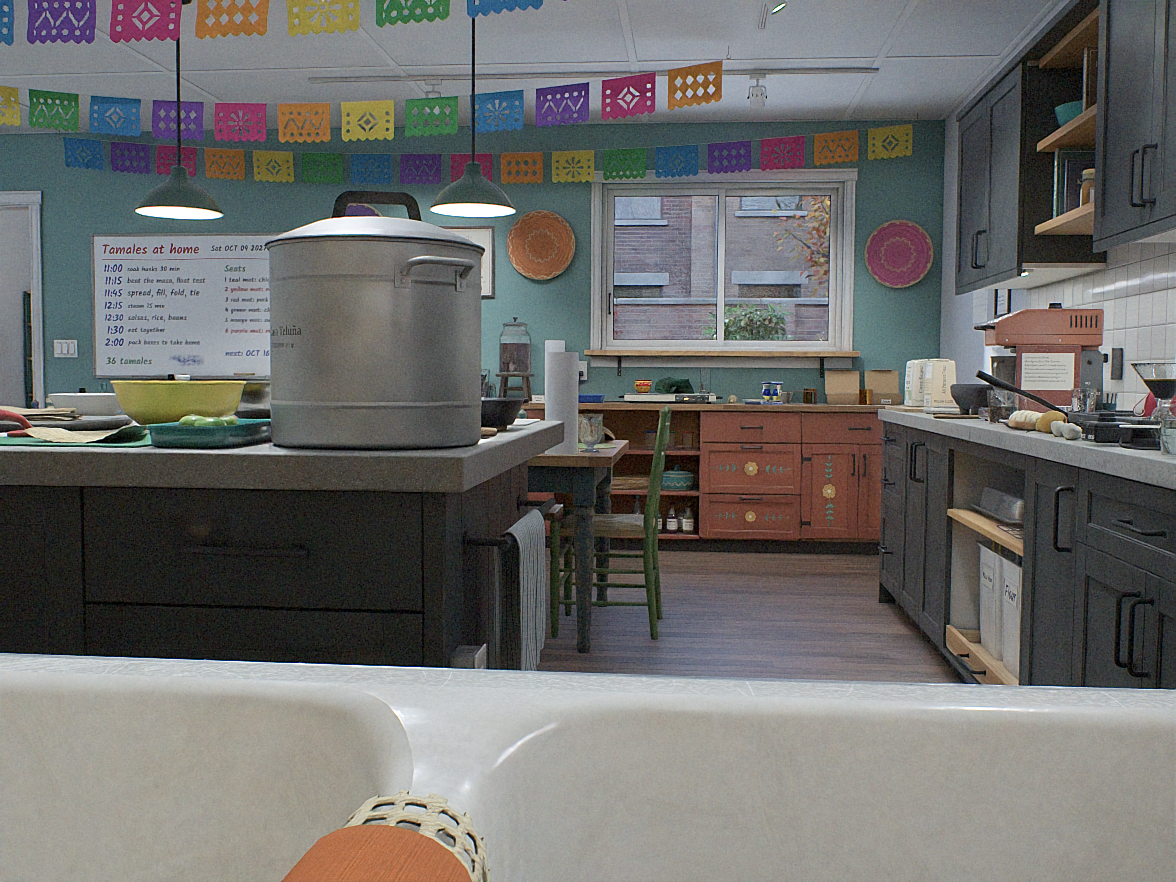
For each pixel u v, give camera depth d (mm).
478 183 4418
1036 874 371
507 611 1713
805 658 4085
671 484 6572
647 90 5279
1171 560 1972
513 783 361
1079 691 398
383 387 1503
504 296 6997
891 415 4716
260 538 1517
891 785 376
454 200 4361
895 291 6776
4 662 427
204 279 7154
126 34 3832
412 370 1516
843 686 404
